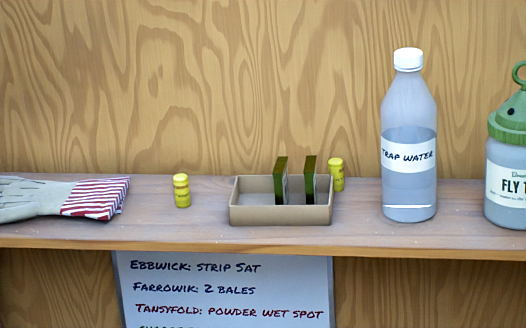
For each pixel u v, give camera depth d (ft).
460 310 6.162
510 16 5.381
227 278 6.276
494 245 5.195
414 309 6.205
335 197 5.705
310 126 5.802
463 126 5.672
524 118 5.092
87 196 5.717
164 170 6.052
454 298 6.134
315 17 5.533
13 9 5.763
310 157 5.543
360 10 5.482
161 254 6.272
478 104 5.607
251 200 5.712
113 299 6.487
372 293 6.200
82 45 5.794
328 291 6.215
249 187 5.759
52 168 6.154
